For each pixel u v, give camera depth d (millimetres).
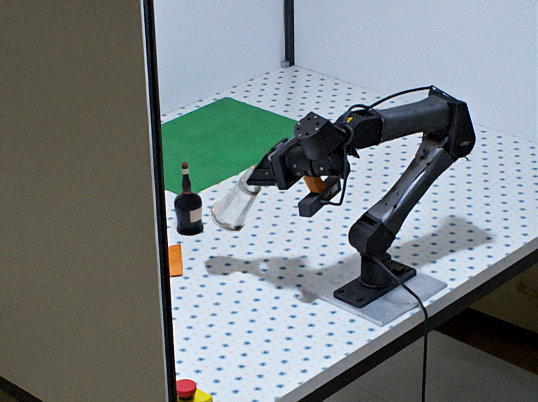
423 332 2881
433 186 3311
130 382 2375
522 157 3445
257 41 3883
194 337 2741
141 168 2136
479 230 3115
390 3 3677
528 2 3380
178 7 3617
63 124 2234
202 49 3732
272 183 2742
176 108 3730
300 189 3305
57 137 2258
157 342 2277
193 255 3031
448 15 3560
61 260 2383
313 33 3906
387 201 2818
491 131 3584
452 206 3219
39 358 2554
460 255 3017
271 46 3933
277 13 3907
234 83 3868
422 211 3199
